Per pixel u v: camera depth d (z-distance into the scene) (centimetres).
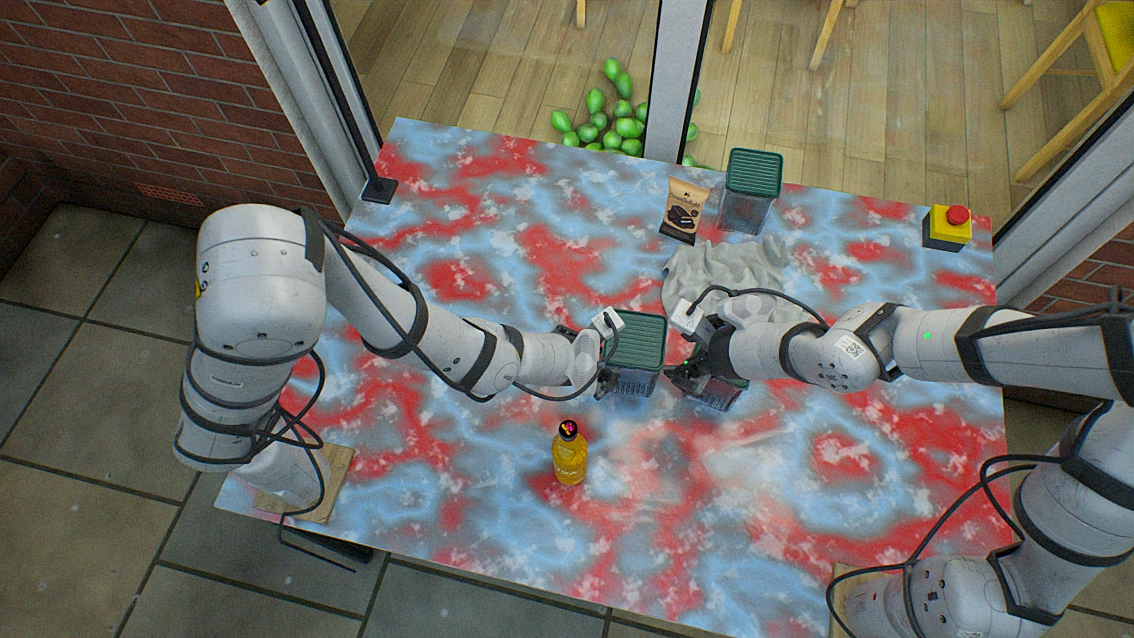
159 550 178.5
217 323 47.5
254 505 108.6
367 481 111.7
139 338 207.7
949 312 62.1
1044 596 67.6
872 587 93.2
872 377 69.1
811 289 127.6
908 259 130.4
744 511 108.5
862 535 106.6
